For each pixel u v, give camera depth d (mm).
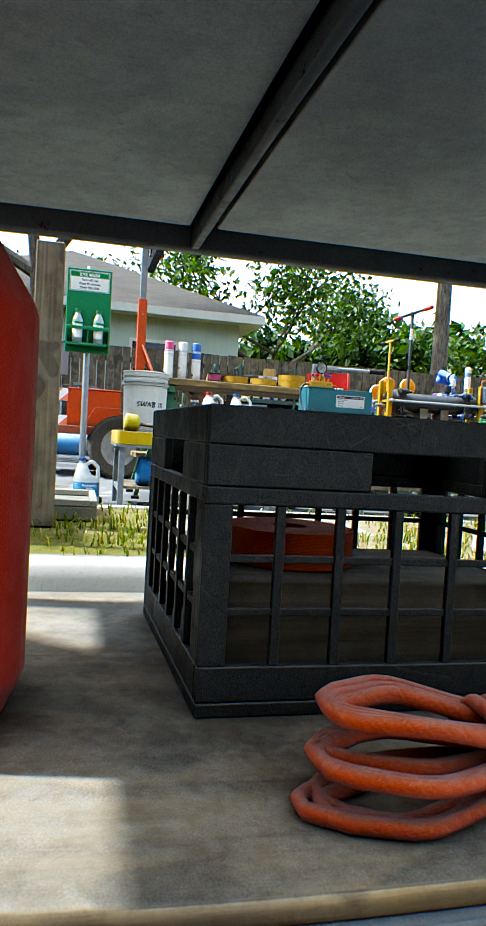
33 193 830
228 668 581
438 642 663
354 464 599
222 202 772
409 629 655
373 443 602
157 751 515
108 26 468
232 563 685
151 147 673
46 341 2282
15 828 404
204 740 539
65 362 7681
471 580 680
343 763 420
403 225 864
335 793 449
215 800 452
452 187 726
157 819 425
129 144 669
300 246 1008
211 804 446
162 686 646
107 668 685
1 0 441
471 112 558
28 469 549
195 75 530
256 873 377
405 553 823
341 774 413
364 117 582
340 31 430
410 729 412
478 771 424
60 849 387
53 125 635
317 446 589
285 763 509
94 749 512
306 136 627
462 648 670
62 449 9392
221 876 373
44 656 709
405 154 651
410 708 624
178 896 354
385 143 630
